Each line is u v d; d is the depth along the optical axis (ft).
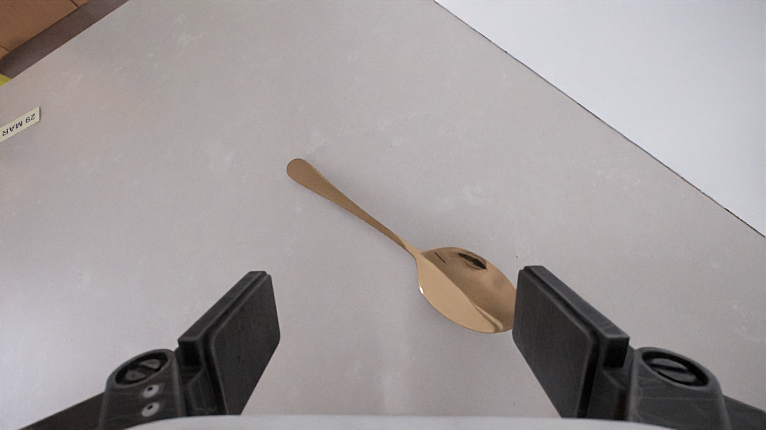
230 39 0.937
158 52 0.985
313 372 0.569
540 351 0.285
